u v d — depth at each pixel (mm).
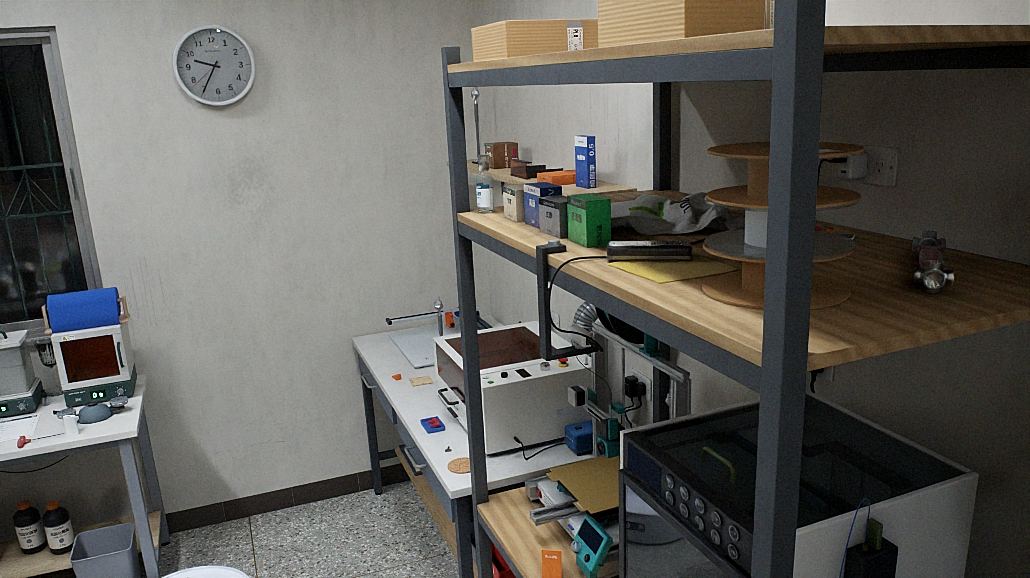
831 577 1114
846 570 1114
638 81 1009
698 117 1914
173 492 3290
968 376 1300
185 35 2861
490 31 1592
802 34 732
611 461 1993
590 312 2475
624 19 1096
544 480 2066
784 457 853
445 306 3557
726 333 919
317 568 3045
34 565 2835
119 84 2858
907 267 1172
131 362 2950
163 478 3260
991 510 1291
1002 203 1197
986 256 1214
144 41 2855
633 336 1774
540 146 2840
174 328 3137
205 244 3106
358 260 3356
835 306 1000
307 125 3146
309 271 3288
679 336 1006
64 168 2910
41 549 2924
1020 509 1239
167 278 3082
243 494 3408
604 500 1811
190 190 3038
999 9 1153
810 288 809
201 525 3370
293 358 3350
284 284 3262
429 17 3226
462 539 2166
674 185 2058
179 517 3325
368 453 3586
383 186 3321
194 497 3329
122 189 2946
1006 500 1262
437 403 2666
